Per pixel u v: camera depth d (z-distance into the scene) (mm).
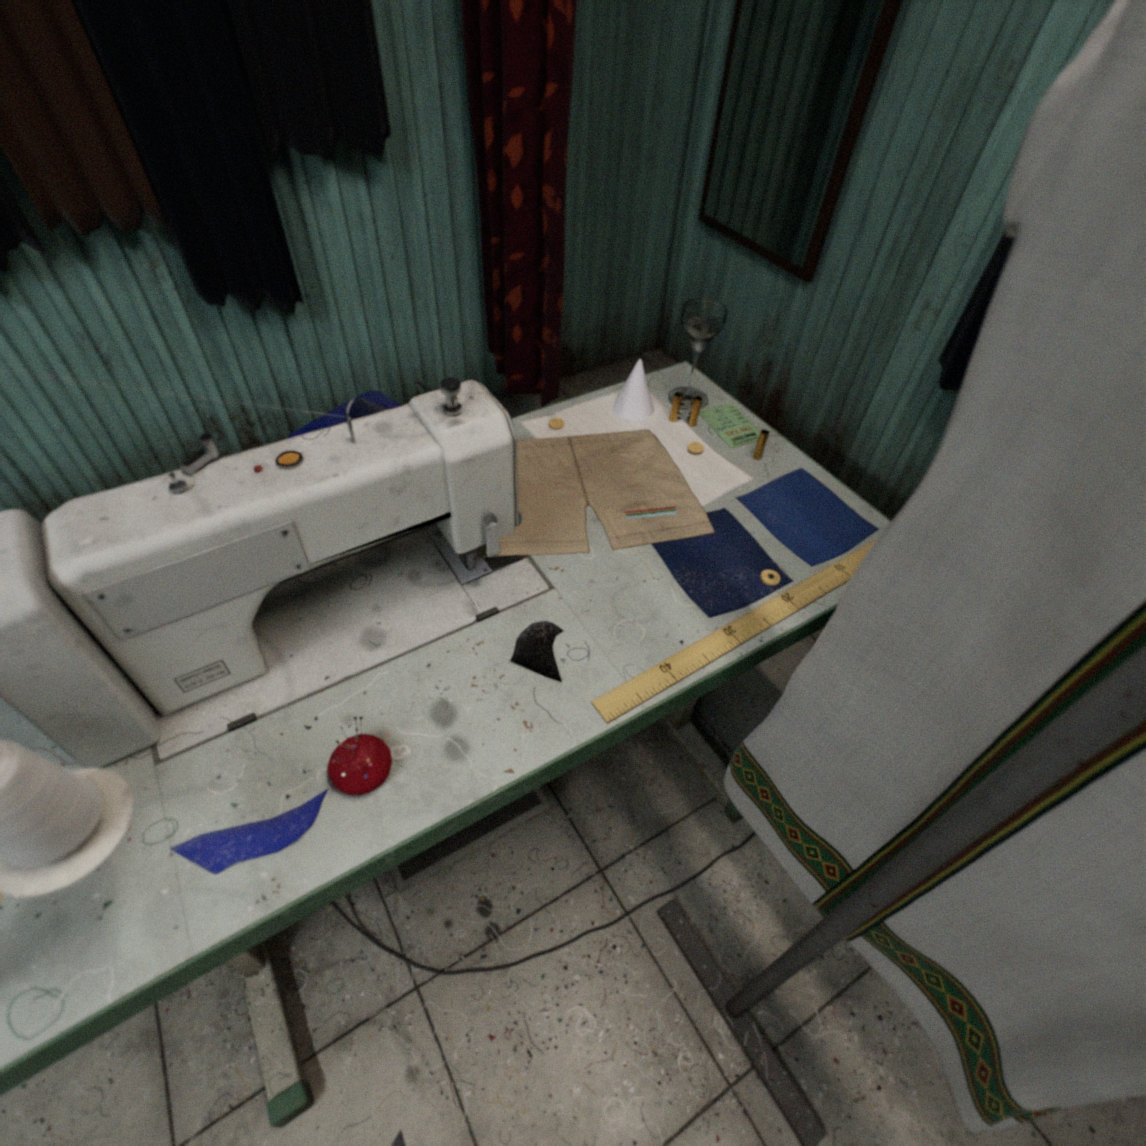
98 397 1754
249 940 616
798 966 886
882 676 656
